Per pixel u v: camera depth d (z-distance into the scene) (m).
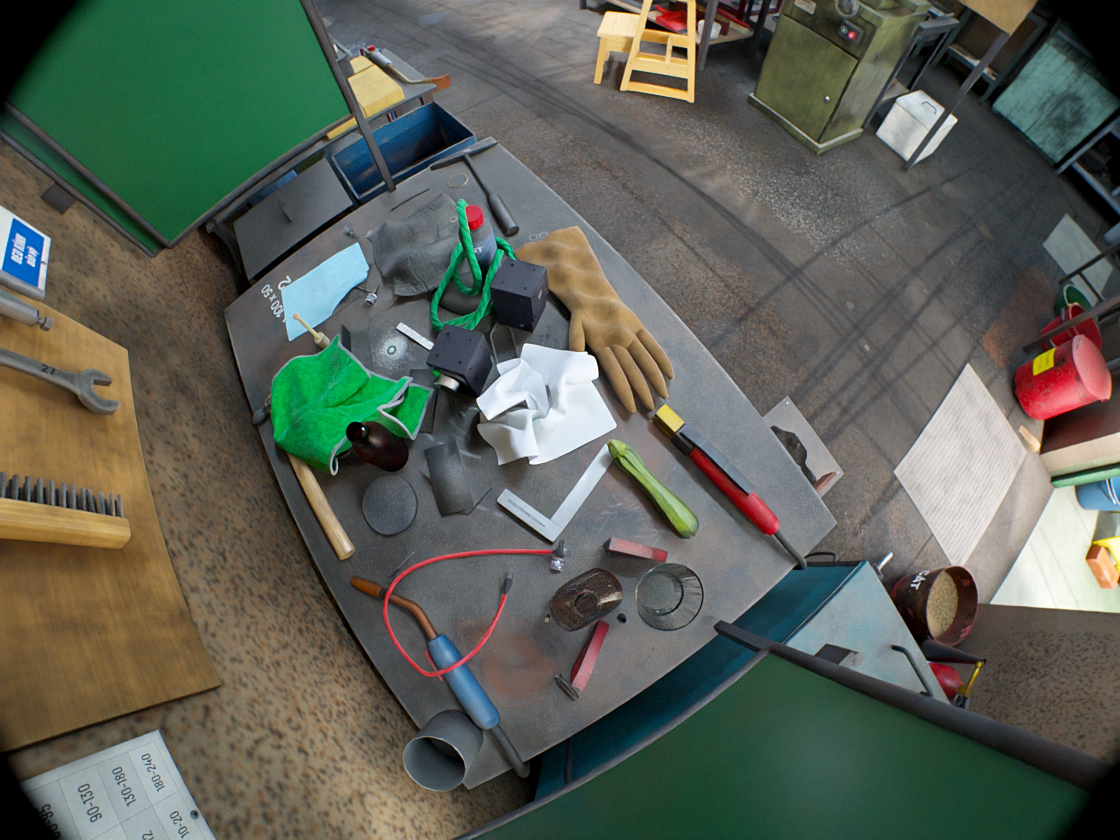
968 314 1.591
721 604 0.585
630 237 1.698
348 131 0.893
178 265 0.688
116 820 0.145
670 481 0.636
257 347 0.724
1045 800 0.072
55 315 0.301
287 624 0.498
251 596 0.461
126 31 0.264
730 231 1.704
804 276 1.640
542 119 1.940
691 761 0.265
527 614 0.591
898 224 1.739
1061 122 1.743
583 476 0.637
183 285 0.682
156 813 0.170
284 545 0.621
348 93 0.539
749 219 1.724
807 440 1.452
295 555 0.635
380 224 0.786
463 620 0.590
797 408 1.487
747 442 0.647
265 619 0.459
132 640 0.242
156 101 0.348
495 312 0.717
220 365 0.715
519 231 0.763
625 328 0.665
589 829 0.244
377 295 0.738
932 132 1.557
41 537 0.187
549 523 0.613
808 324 1.578
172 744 0.222
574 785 0.324
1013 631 0.860
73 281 0.356
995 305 1.608
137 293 0.503
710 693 0.348
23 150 0.274
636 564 0.606
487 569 0.610
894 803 0.117
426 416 0.667
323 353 0.704
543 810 0.307
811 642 0.545
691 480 0.635
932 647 0.937
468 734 0.497
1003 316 1.589
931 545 1.319
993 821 0.080
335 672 0.524
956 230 1.744
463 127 0.900
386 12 2.561
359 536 0.625
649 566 0.604
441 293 0.715
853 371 1.520
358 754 0.431
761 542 0.606
